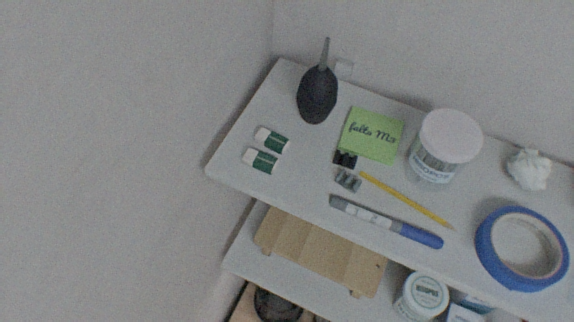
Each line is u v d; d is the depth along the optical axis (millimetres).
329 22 606
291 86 649
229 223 885
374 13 564
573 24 468
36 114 289
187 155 550
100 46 321
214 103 564
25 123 284
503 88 565
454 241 529
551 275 487
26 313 366
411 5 533
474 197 563
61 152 327
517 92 561
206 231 757
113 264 479
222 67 542
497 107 592
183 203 602
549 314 487
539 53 509
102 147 373
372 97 646
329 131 608
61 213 357
